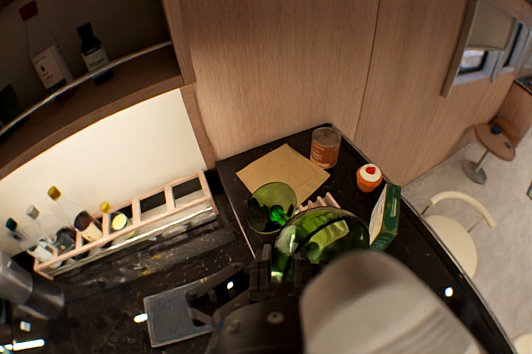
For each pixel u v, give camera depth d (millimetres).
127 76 297
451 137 1704
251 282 145
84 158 501
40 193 473
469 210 1654
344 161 728
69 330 442
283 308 88
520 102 1761
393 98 944
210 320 126
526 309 977
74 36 303
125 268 597
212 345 79
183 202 750
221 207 734
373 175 598
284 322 79
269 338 71
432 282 459
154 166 641
